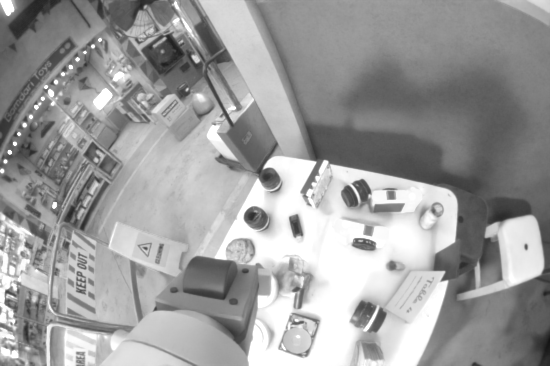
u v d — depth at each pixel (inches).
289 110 34.61
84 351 17.74
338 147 40.15
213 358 2.45
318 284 15.44
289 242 18.70
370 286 13.59
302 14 19.13
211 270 4.91
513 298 14.09
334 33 19.68
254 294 5.75
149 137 127.39
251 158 54.80
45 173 124.65
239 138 48.95
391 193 14.47
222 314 3.89
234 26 22.71
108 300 57.97
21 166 80.05
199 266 4.99
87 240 38.09
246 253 19.03
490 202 23.31
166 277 54.76
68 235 89.32
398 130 27.43
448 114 19.07
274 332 14.14
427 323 9.57
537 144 8.98
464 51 11.16
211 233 58.03
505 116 11.96
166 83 131.67
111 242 37.89
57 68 57.15
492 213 24.50
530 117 8.38
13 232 70.54
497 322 14.07
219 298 4.48
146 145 121.29
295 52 25.29
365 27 16.82
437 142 23.98
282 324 14.38
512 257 11.90
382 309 10.93
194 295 4.49
